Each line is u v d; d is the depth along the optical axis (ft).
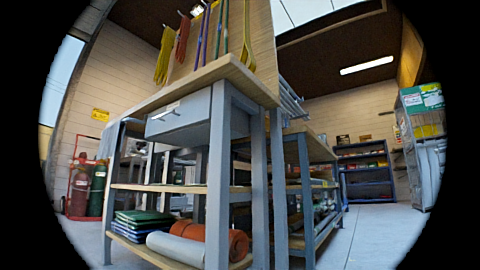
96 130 8.036
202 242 1.836
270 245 3.136
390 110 14.213
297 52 12.244
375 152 13.252
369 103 15.371
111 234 2.614
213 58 3.670
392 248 3.262
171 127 2.209
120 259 2.997
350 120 16.035
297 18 10.722
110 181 3.048
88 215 6.264
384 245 3.576
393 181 11.874
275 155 2.391
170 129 2.213
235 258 1.883
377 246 3.605
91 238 3.912
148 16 9.204
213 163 1.639
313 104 18.516
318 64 13.420
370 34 10.185
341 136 16.179
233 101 2.092
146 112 2.696
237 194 1.967
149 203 3.587
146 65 10.892
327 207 7.612
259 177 2.189
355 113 15.911
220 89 1.843
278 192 2.240
